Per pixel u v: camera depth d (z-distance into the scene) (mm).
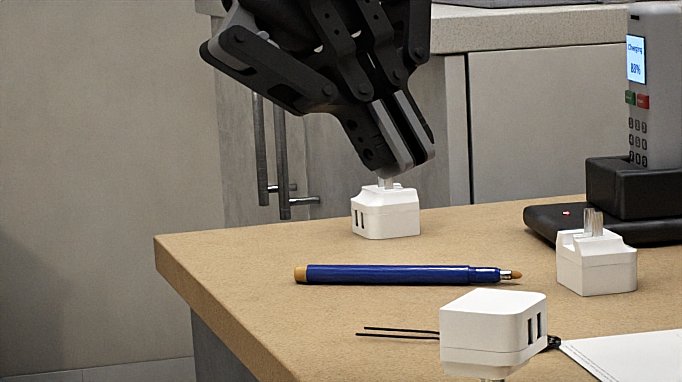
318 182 1670
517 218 1146
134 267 2891
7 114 2771
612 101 1309
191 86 2860
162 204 2885
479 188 1288
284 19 674
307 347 817
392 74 696
